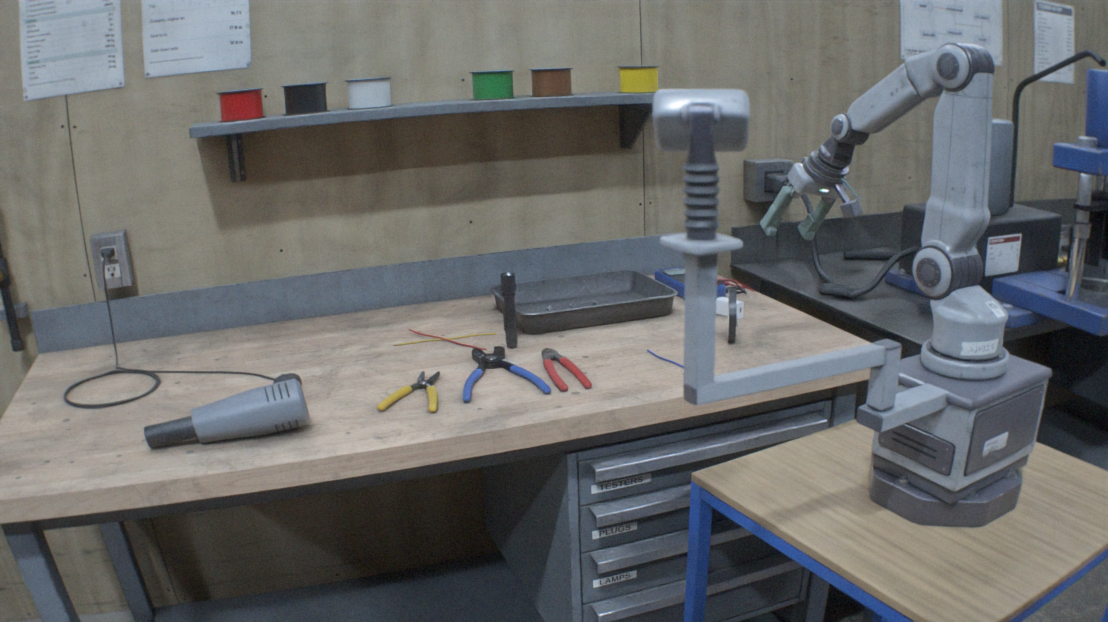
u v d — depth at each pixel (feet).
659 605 4.783
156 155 5.204
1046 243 5.632
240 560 6.262
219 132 4.837
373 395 4.434
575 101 5.562
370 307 5.938
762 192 6.673
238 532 6.190
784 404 4.794
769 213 4.432
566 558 4.653
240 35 5.156
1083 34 7.758
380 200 5.841
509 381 4.581
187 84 5.138
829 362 3.030
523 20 5.791
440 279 6.056
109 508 3.444
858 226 7.209
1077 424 8.450
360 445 3.854
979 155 3.320
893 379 3.175
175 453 3.760
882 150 7.195
